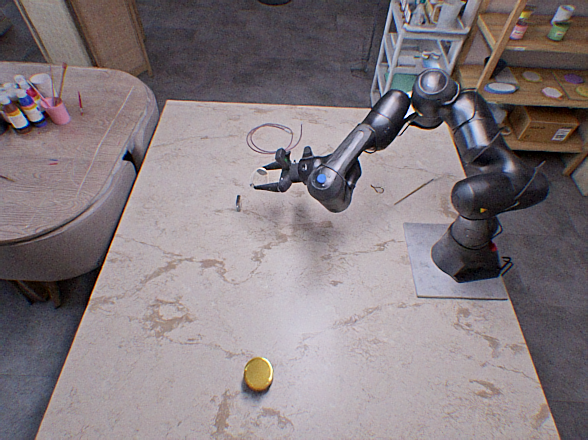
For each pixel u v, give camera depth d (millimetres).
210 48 3445
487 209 923
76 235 1347
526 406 975
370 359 1036
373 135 1024
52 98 1556
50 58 2749
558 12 1995
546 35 1958
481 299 1160
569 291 2015
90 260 1488
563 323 1901
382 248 1265
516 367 1036
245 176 1450
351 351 1048
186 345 1043
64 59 2709
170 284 1156
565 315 1928
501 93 2164
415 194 1422
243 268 1200
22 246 1267
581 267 2112
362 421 941
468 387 1000
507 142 2425
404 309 1131
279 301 1134
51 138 1531
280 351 1041
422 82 995
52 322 1815
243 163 1494
